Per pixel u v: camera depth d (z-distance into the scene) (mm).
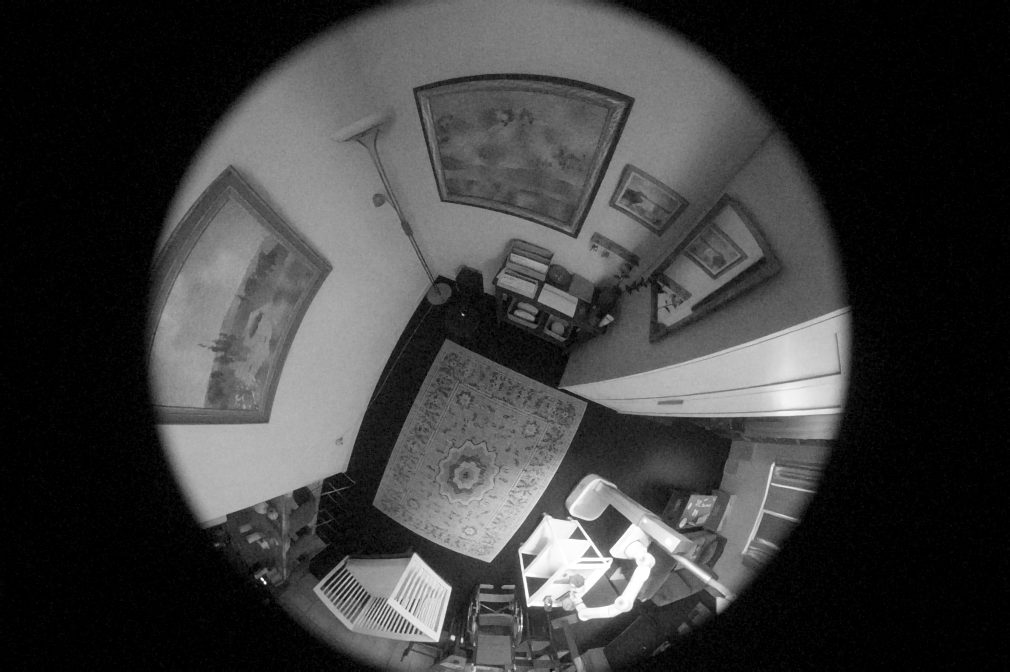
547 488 1418
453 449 1549
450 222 1197
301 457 743
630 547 452
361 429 1560
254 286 319
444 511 1317
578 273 1147
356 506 1217
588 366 1218
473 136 494
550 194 690
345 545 921
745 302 171
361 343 1329
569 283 1146
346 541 957
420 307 1976
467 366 1787
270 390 489
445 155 626
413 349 1838
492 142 509
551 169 557
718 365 273
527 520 1293
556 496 1381
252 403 367
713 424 1037
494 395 1709
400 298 1637
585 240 874
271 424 504
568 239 932
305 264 564
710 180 203
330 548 822
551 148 458
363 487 1329
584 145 386
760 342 128
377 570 660
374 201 753
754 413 246
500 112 356
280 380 588
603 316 979
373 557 833
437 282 2069
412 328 1905
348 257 870
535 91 238
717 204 212
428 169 759
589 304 1103
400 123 444
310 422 868
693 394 487
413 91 256
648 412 1094
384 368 1774
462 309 1861
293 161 224
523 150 511
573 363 1590
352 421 1434
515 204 839
